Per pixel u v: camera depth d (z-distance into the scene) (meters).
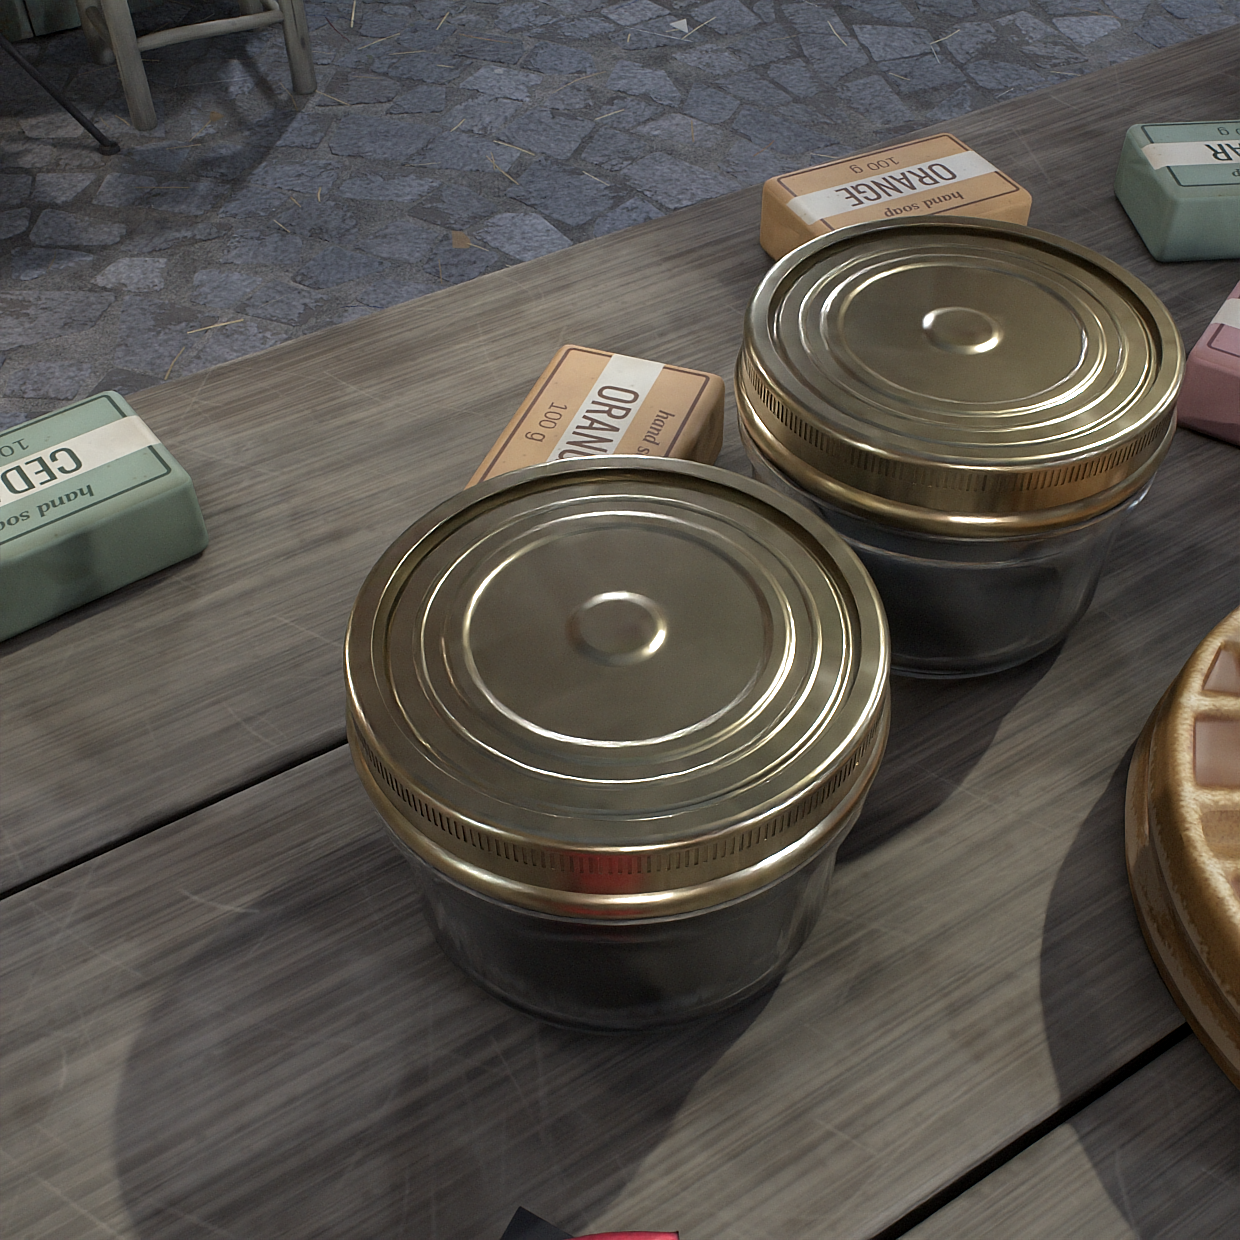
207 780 0.352
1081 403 0.325
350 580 0.401
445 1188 0.282
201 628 0.388
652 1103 0.295
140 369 1.784
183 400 0.457
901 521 0.321
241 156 2.148
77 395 1.748
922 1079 0.298
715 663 0.269
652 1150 0.288
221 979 0.314
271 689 0.373
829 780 0.251
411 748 0.253
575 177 2.104
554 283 0.503
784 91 2.294
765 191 0.498
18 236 1.999
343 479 0.431
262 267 1.944
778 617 0.277
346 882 0.332
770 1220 0.278
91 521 0.378
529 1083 0.298
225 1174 0.284
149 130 2.205
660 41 2.417
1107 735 0.362
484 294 0.499
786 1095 0.296
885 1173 0.284
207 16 2.485
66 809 0.346
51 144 2.178
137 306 1.876
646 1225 0.277
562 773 0.251
